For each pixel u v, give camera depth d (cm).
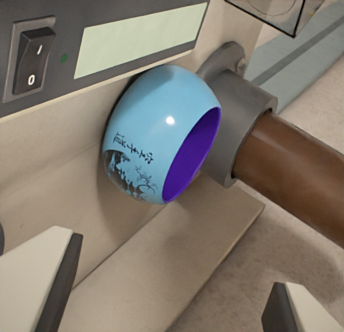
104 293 51.4
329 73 120.2
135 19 24.9
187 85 37.4
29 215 36.0
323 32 134.9
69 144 35.8
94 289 51.4
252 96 51.9
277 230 70.3
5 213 33.2
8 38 18.1
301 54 118.0
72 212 41.9
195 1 29.8
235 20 51.9
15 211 34.1
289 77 106.0
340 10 156.3
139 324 49.8
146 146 35.9
